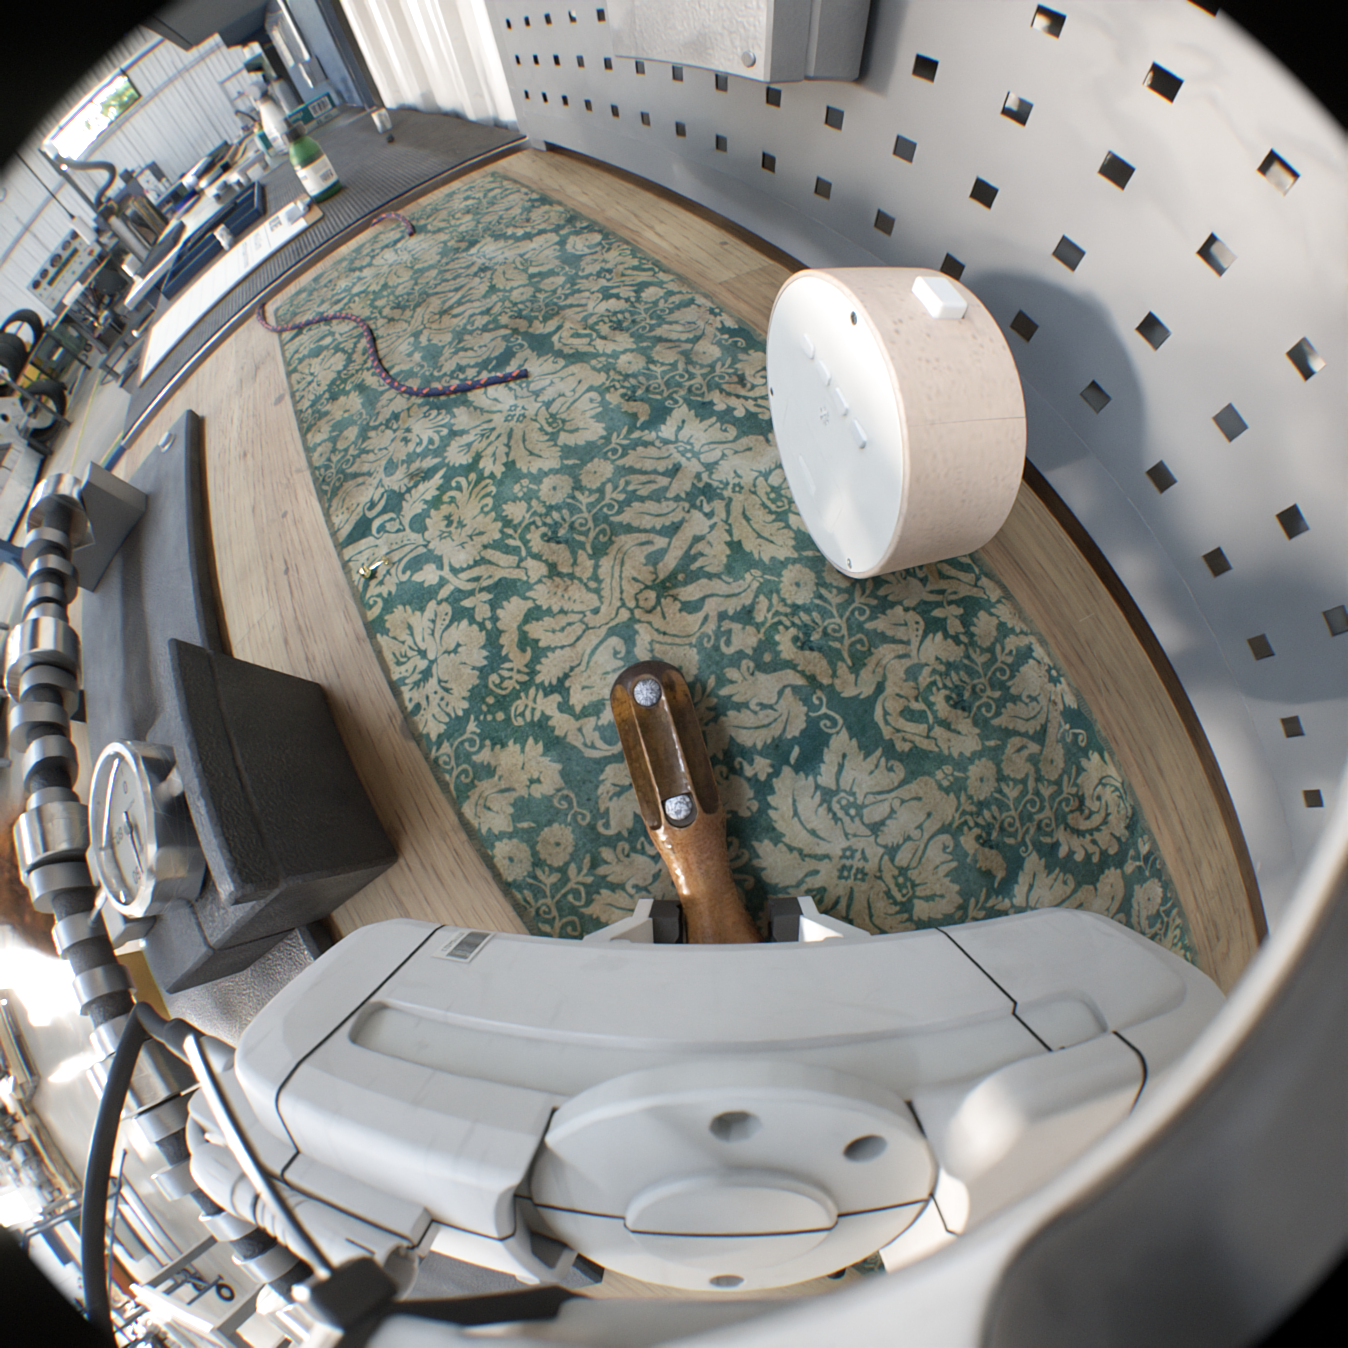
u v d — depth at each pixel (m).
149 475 0.205
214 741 0.106
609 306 0.214
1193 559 0.118
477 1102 0.054
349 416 0.210
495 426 0.201
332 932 0.165
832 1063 0.067
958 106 0.070
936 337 0.089
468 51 0.209
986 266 0.119
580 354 0.207
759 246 0.222
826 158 0.128
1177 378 0.086
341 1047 0.059
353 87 0.353
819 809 0.168
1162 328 0.092
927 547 0.125
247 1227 0.062
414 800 0.174
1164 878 0.153
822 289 0.101
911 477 0.103
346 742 0.179
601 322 0.211
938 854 0.163
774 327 0.140
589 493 0.192
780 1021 0.077
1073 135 0.052
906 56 0.063
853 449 0.123
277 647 0.189
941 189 0.106
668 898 0.164
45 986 0.919
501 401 0.204
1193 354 0.075
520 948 0.104
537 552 0.188
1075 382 0.124
